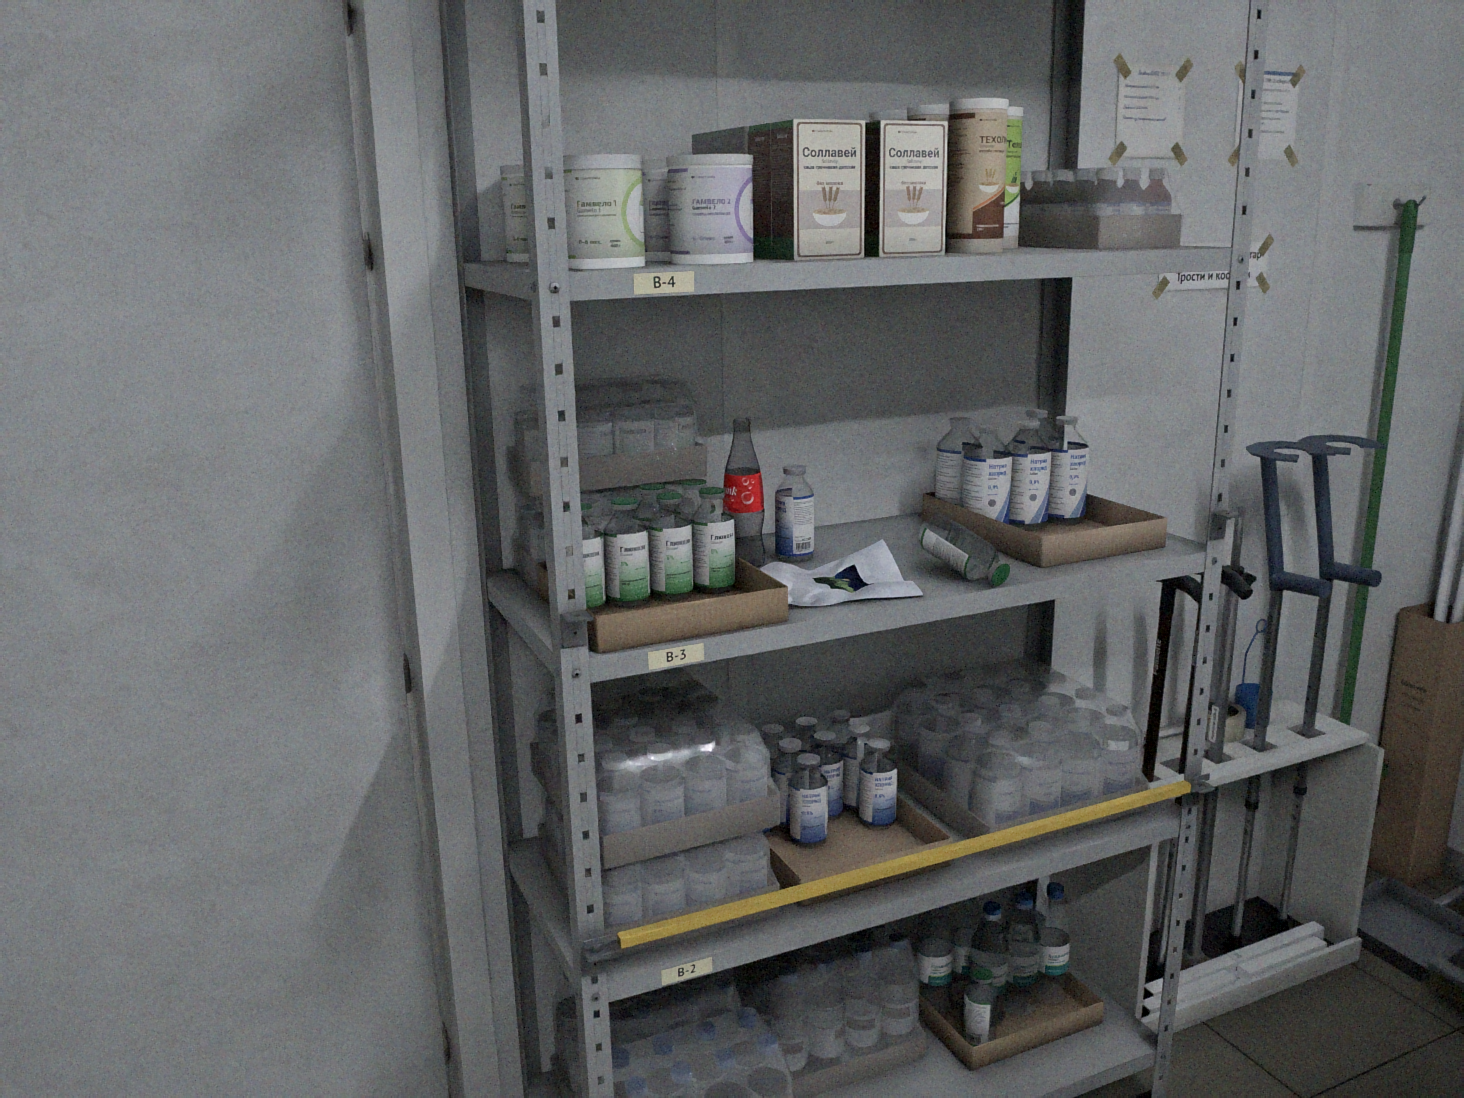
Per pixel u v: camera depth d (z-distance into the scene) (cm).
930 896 167.9
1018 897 203.2
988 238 154.5
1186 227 209.7
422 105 153.7
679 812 153.7
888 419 193.8
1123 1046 198.6
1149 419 216.6
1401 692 259.0
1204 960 233.3
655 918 155.1
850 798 188.5
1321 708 256.4
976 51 184.5
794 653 197.2
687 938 158.0
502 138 158.8
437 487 165.2
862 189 144.1
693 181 134.7
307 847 177.3
